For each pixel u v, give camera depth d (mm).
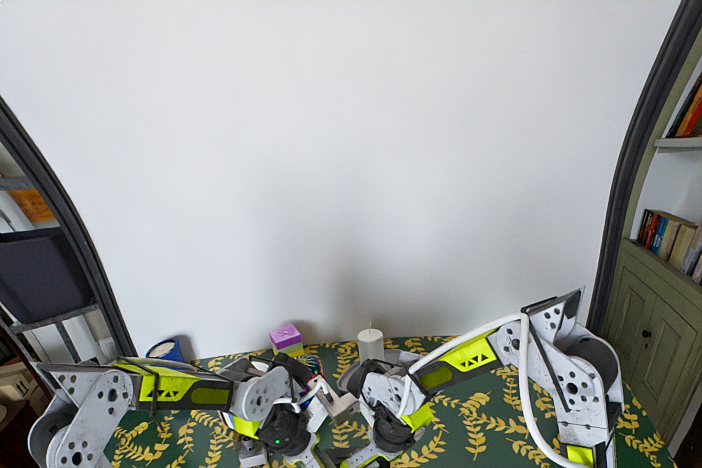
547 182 784
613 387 364
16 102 622
